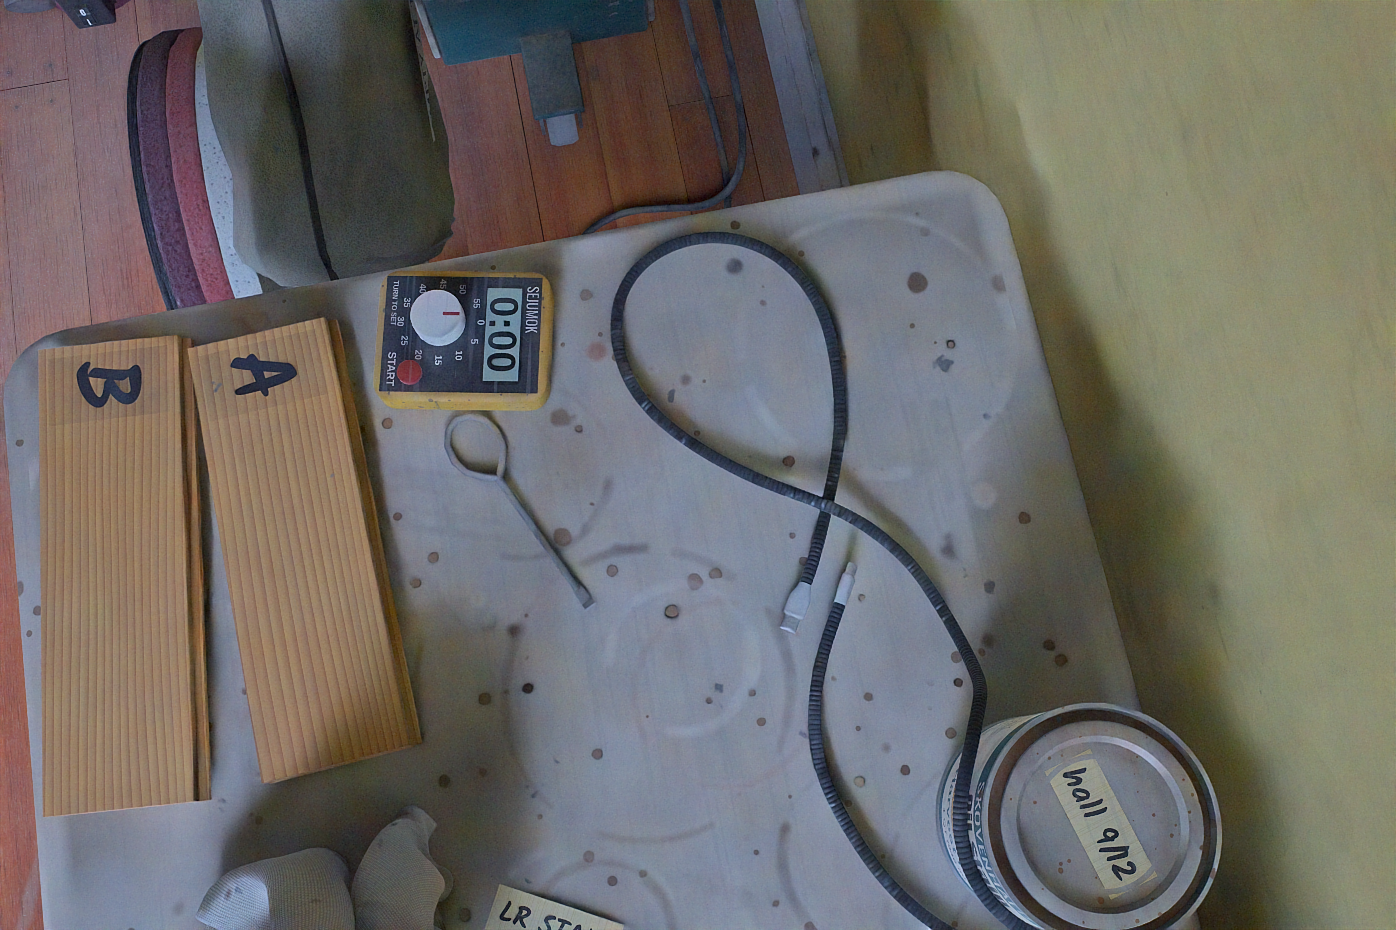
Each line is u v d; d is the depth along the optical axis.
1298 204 0.531
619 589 0.744
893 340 0.779
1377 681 0.541
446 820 0.714
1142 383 0.724
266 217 0.992
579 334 0.780
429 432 0.766
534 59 1.540
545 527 0.752
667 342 0.778
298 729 0.707
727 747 0.723
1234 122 0.570
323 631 0.719
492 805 0.716
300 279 1.033
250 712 0.709
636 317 0.782
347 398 0.758
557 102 1.527
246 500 0.737
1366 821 0.572
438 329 0.742
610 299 0.785
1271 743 0.650
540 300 0.761
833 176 1.417
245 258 1.077
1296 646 0.605
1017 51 0.820
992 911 0.627
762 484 0.750
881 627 0.739
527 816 0.715
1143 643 0.798
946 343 0.778
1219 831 0.596
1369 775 0.562
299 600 0.723
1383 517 0.513
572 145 1.618
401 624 0.739
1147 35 0.637
